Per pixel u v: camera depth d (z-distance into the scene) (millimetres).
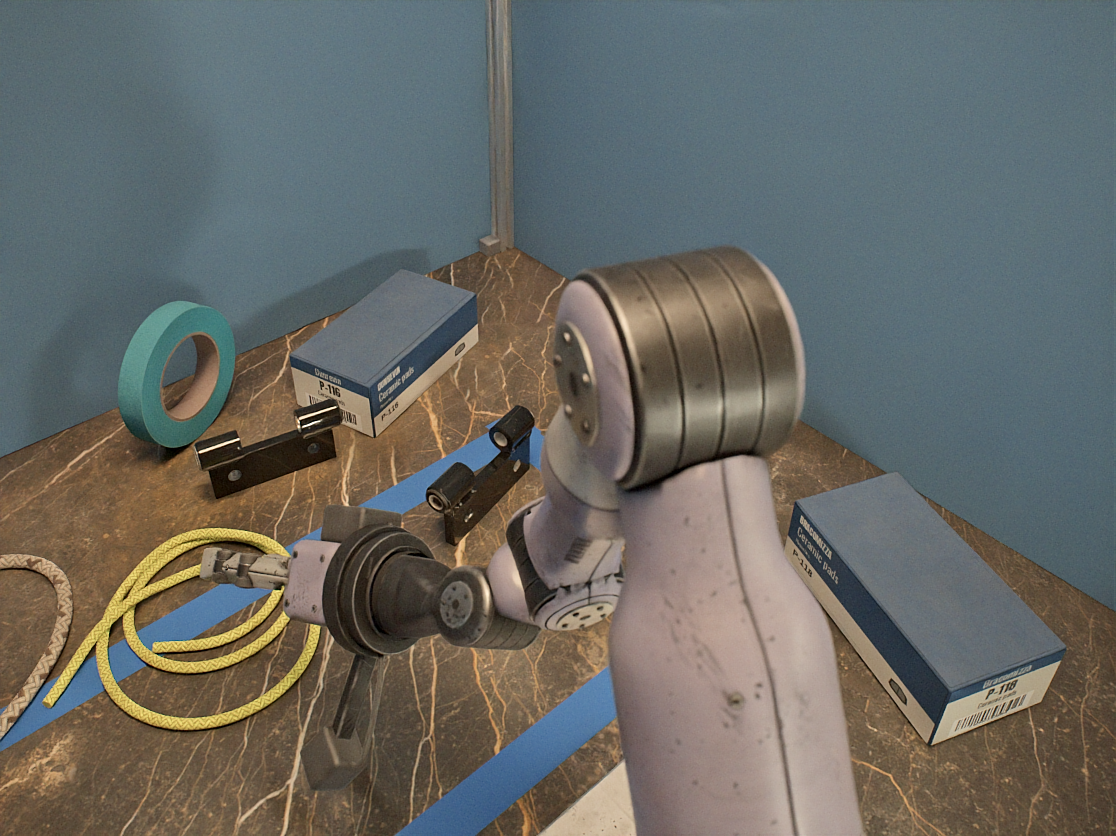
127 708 659
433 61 998
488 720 657
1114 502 696
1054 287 671
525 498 828
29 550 783
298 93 911
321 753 511
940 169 704
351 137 972
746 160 842
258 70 875
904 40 689
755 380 264
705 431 265
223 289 950
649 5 862
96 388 905
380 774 626
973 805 608
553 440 341
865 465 859
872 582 676
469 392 945
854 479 845
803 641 272
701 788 268
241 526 803
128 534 796
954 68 668
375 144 995
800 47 758
